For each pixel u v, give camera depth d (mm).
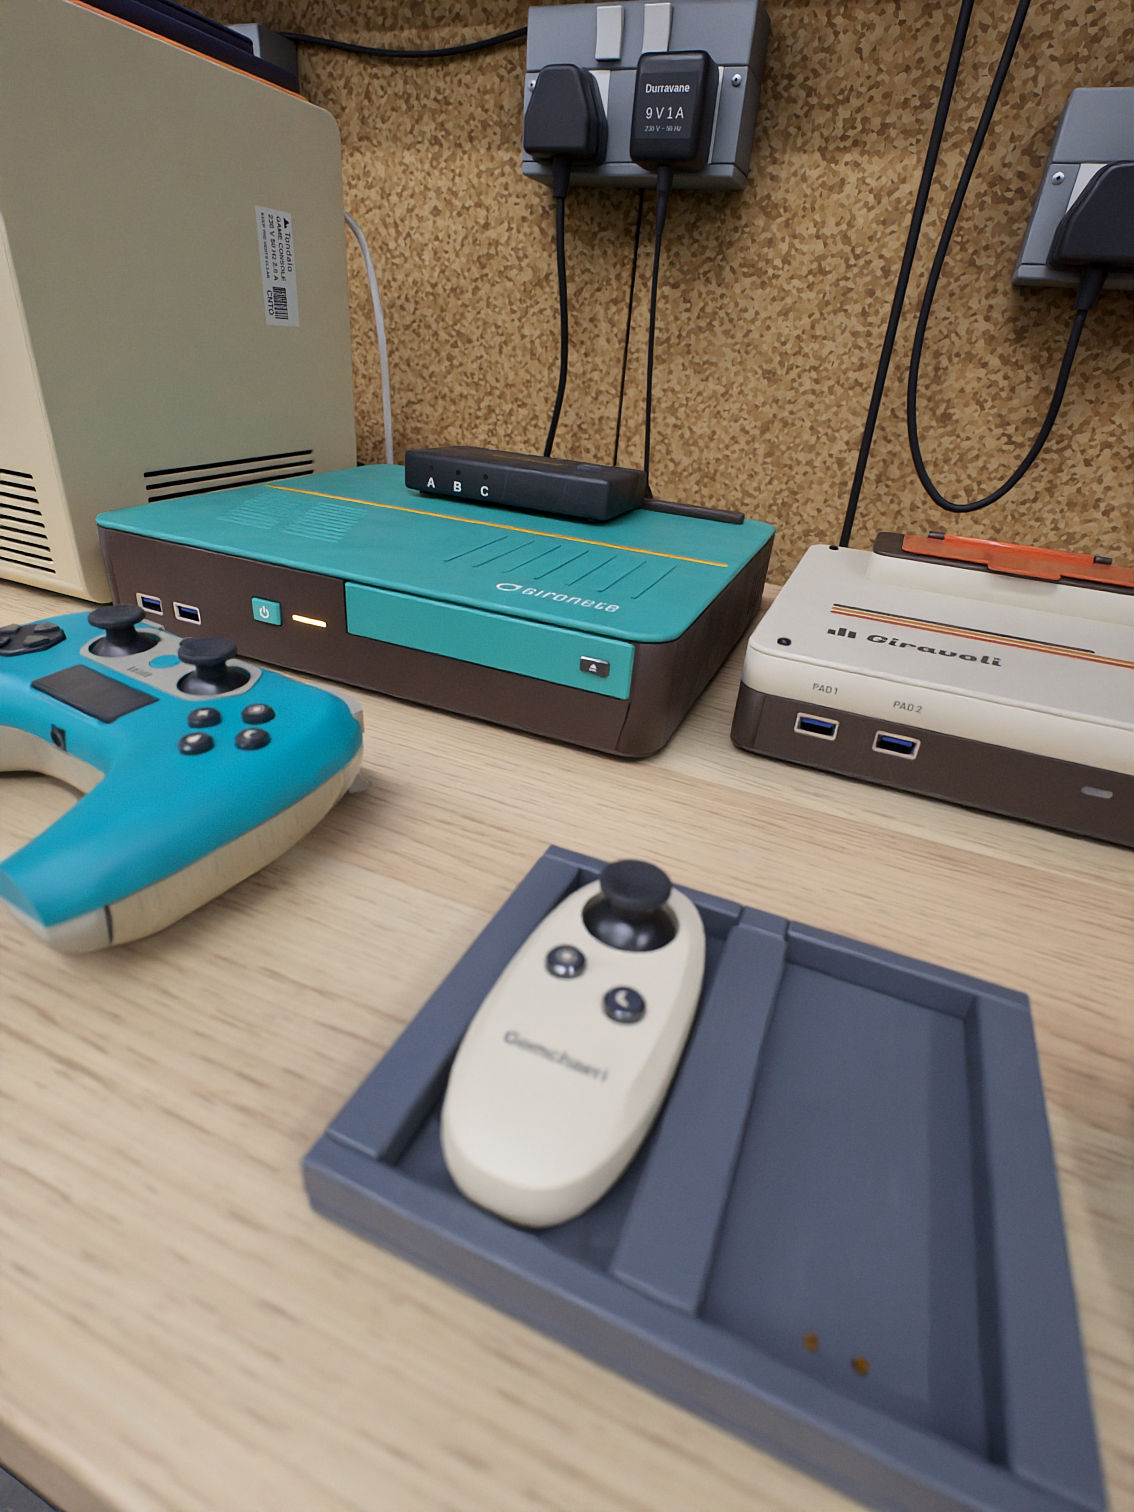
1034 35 430
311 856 242
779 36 473
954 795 293
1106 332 469
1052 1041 197
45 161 337
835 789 304
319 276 498
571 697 303
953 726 283
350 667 341
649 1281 125
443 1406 121
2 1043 174
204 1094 166
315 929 213
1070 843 282
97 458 392
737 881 247
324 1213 143
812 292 520
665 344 569
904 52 454
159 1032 179
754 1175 153
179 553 354
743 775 308
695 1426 122
